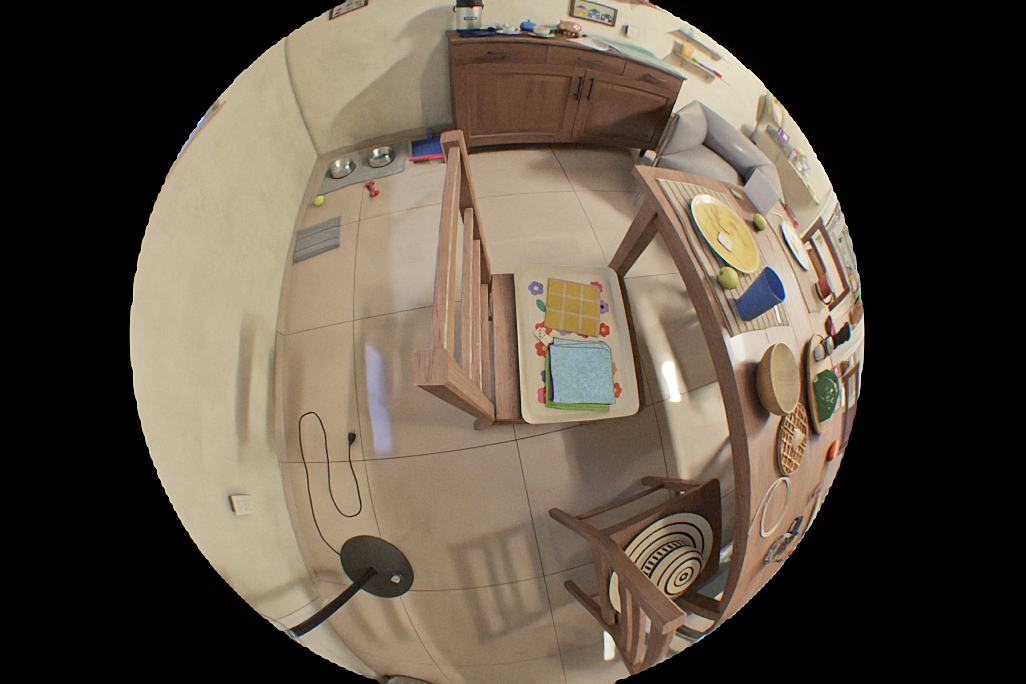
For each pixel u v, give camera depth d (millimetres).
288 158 1198
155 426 257
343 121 1433
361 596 807
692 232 540
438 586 869
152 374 304
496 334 765
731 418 495
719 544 545
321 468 1018
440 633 759
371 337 1226
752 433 393
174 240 412
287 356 1178
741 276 511
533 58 984
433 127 1710
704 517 590
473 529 974
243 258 898
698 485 673
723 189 633
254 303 987
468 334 452
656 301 1332
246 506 589
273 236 1149
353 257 1367
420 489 1022
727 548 764
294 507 923
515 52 942
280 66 655
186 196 417
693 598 466
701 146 1207
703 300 504
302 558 793
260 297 1038
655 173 611
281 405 1085
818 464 335
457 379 305
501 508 1008
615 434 1115
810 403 381
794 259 569
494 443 1097
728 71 859
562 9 809
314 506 953
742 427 407
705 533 563
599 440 1106
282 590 511
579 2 701
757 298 408
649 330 1277
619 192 1589
